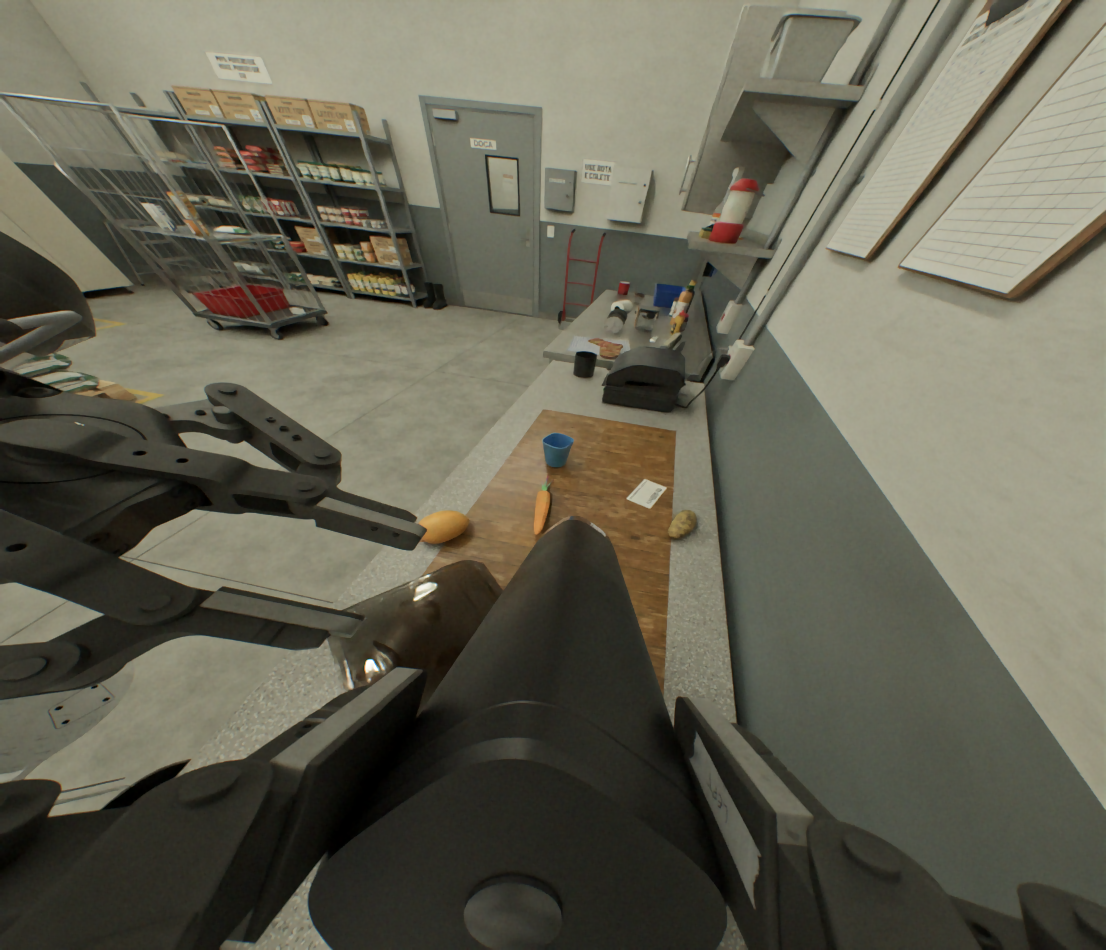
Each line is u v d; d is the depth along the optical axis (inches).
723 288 64.45
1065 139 10.51
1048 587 8.18
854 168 23.85
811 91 28.93
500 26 101.07
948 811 8.67
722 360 37.85
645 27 96.29
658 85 104.65
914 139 18.27
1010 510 9.41
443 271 166.67
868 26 32.45
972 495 10.48
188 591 3.27
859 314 19.21
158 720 38.04
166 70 124.00
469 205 141.07
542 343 146.86
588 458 33.46
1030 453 9.37
